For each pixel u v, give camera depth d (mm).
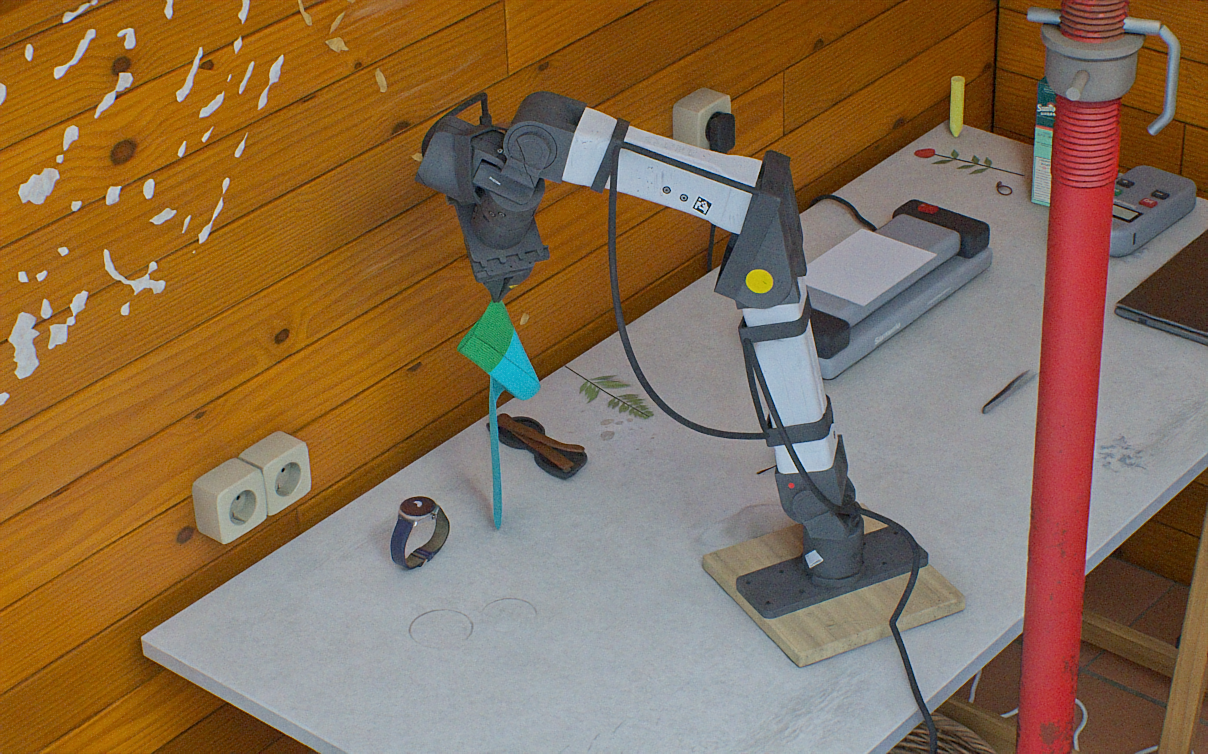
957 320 3272
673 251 3356
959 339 3233
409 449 3066
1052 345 2163
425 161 2601
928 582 2782
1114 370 3161
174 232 2660
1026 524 2898
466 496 2980
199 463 2796
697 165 2558
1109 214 2103
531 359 3200
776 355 2644
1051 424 2198
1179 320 3214
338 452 2968
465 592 2826
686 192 2568
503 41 2964
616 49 3131
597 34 3093
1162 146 3713
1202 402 3095
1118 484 2958
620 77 3154
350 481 3001
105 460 2687
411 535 2919
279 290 2808
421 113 2895
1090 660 3882
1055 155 2085
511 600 2811
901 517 2917
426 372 3045
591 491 2980
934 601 2754
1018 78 3825
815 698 2655
